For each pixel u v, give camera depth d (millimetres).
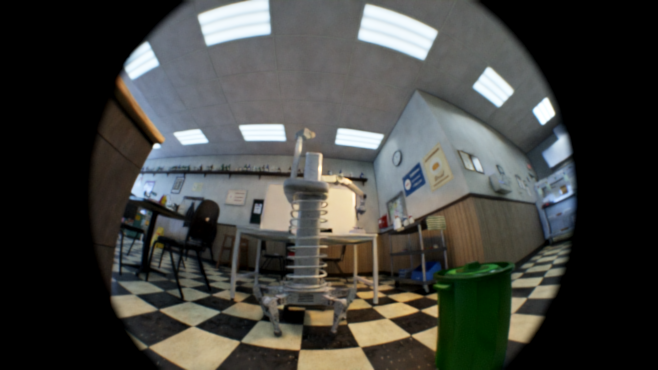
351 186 1517
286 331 653
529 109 1427
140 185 2959
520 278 673
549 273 406
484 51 1018
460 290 305
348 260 3177
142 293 426
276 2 892
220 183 3496
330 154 4077
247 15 971
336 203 2266
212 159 3756
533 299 311
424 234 1973
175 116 2226
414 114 2240
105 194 145
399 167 2848
